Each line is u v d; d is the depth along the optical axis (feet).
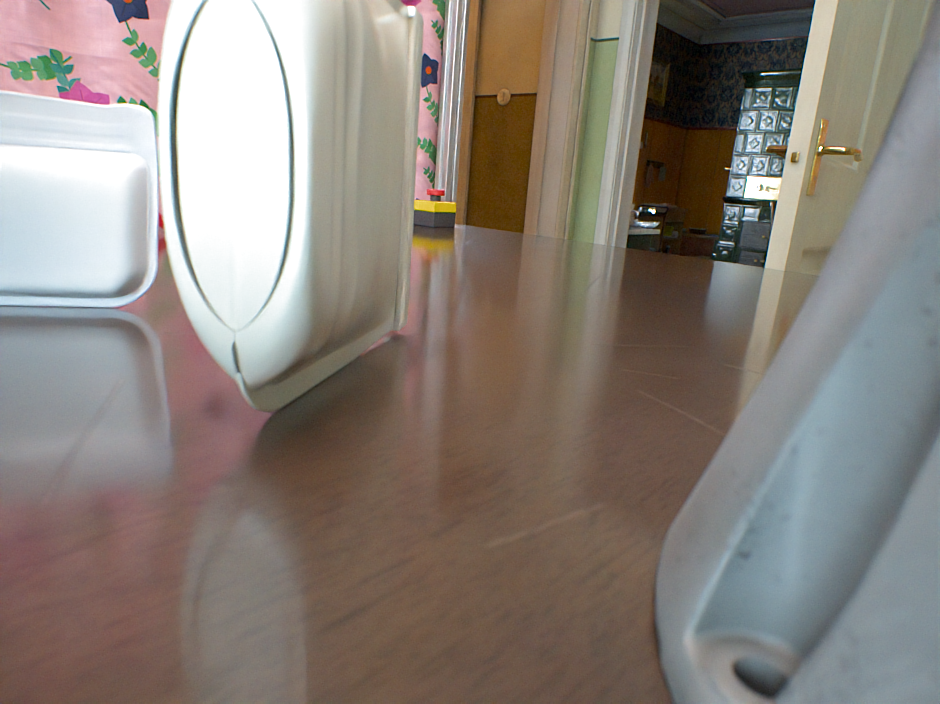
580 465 0.772
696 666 0.402
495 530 0.613
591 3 7.948
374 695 0.406
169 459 0.705
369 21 0.818
